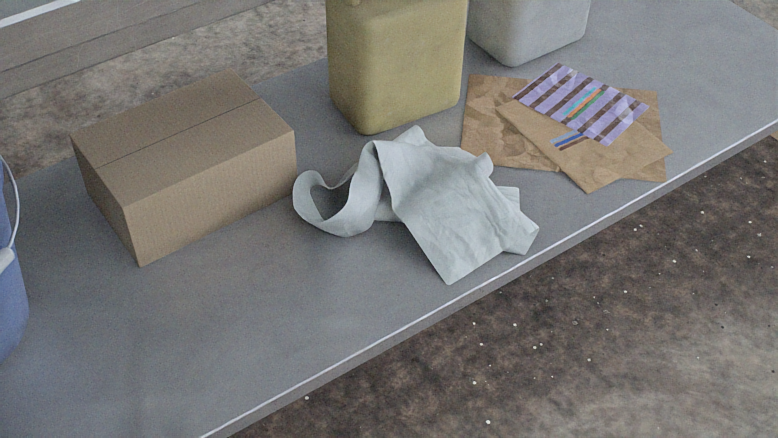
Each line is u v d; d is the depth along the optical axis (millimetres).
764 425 1345
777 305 1507
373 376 1409
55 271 1231
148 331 1161
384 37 1293
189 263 1242
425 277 1227
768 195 1692
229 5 645
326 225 1241
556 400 1379
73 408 1079
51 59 588
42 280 1219
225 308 1188
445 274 1219
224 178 1230
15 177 1719
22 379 1107
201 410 1080
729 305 1508
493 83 1521
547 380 1404
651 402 1376
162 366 1124
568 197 1335
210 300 1197
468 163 1259
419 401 1378
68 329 1162
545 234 1283
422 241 1229
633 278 1549
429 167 1296
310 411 1365
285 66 1964
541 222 1299
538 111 1469
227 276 1227
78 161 1278
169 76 1939
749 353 1439
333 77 1428
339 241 1272
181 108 1289
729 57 1582
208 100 1301
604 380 1404
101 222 1296
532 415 1361
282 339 1154
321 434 1337
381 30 1281
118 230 1247
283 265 1241
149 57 1987
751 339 1458
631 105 1480
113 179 1186
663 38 1620
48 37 544
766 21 2101
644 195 1340
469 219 1232
